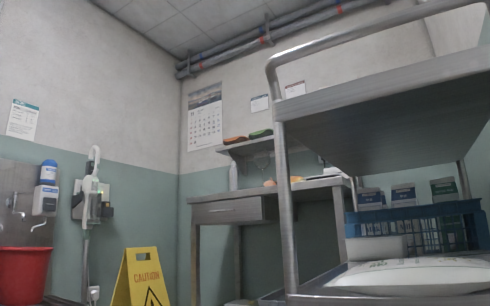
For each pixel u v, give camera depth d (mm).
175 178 2418
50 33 1656
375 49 1797
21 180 1372
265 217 1409
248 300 1808
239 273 1885
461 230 692
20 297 1019
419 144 739
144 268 1473
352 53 1875
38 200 1362
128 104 2125
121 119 2046
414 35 1682
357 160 880
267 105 2130
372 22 424
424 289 403
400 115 538
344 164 926
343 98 484
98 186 1658
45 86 1591
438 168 1473
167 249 2200
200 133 2430
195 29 2349
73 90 1750
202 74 2583
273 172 1989
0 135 1338
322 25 2041
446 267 404
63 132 1652
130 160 2054
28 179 1405
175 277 2213
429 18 1479
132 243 1938
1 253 1019
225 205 1511
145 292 1406
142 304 1357
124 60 2157
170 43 2504
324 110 503
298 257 1768
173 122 2521
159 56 2511
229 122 2295
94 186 1620
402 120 564
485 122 591
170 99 2540
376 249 606
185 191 2379
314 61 2012
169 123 2475
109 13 2090
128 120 2100
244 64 2346
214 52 2465
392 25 415
